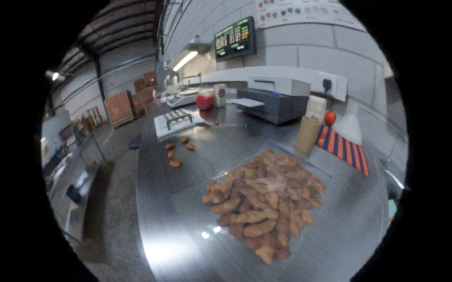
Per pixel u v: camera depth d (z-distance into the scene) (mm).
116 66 5326
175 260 60
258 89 351
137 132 2734
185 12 840
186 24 992
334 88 251
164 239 78
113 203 840
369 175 89
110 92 6342
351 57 127
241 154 195
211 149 212
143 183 142
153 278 299
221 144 225
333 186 109
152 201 118
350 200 78
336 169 134
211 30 712
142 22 3097
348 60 149
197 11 664
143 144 247
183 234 87
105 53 3647
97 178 1131
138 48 5897
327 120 285
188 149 216
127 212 801
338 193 96
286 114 282
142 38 5410
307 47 280
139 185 138
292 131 260
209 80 1039
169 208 112
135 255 431
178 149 218
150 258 55
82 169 1248
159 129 300
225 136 252
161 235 81
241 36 460
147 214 100
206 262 63
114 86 6374
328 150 178
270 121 292
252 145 216
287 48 366
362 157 134
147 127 353
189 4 659
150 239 74
